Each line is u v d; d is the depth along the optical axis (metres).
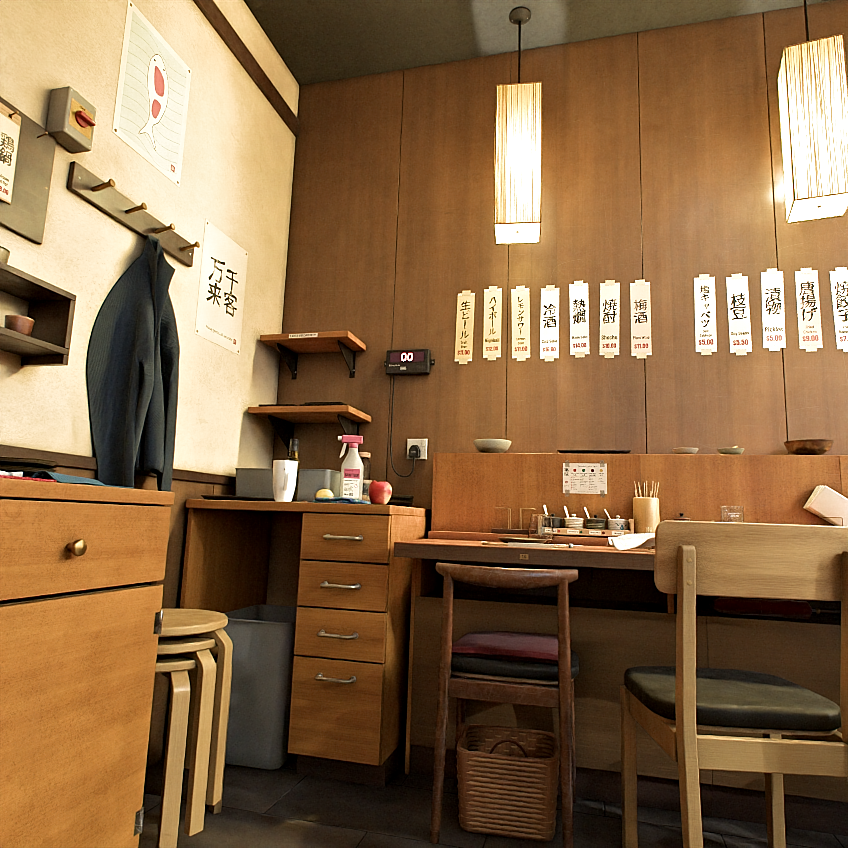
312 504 2.022
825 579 1.273
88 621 1.170
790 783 1.726
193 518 2.155
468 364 2.613
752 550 1.275
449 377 2.625
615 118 2.620
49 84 1.633
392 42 2.764
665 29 2.627
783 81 2.251
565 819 1.512
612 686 1.880
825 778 1.707
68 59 1.694
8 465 1.322
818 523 2.028
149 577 1.333
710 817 1.767
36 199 1.576
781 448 2.258
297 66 2.933
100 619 1.198
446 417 2.600
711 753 1.241
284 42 2.787
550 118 2.696
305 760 1.964
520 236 2.483
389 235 2.805
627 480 2.201
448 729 1.981
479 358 2.604
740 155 2.463
